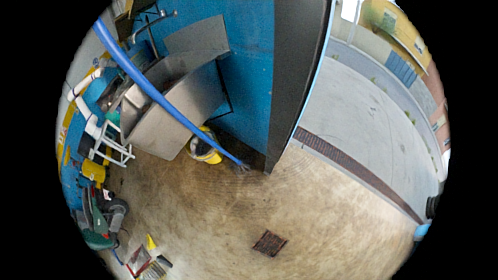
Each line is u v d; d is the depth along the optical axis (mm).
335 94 1386
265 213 805
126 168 1054
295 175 933
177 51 438
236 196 889
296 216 764
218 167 1021
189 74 250
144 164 1075
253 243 679
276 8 72
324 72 1693
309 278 385
